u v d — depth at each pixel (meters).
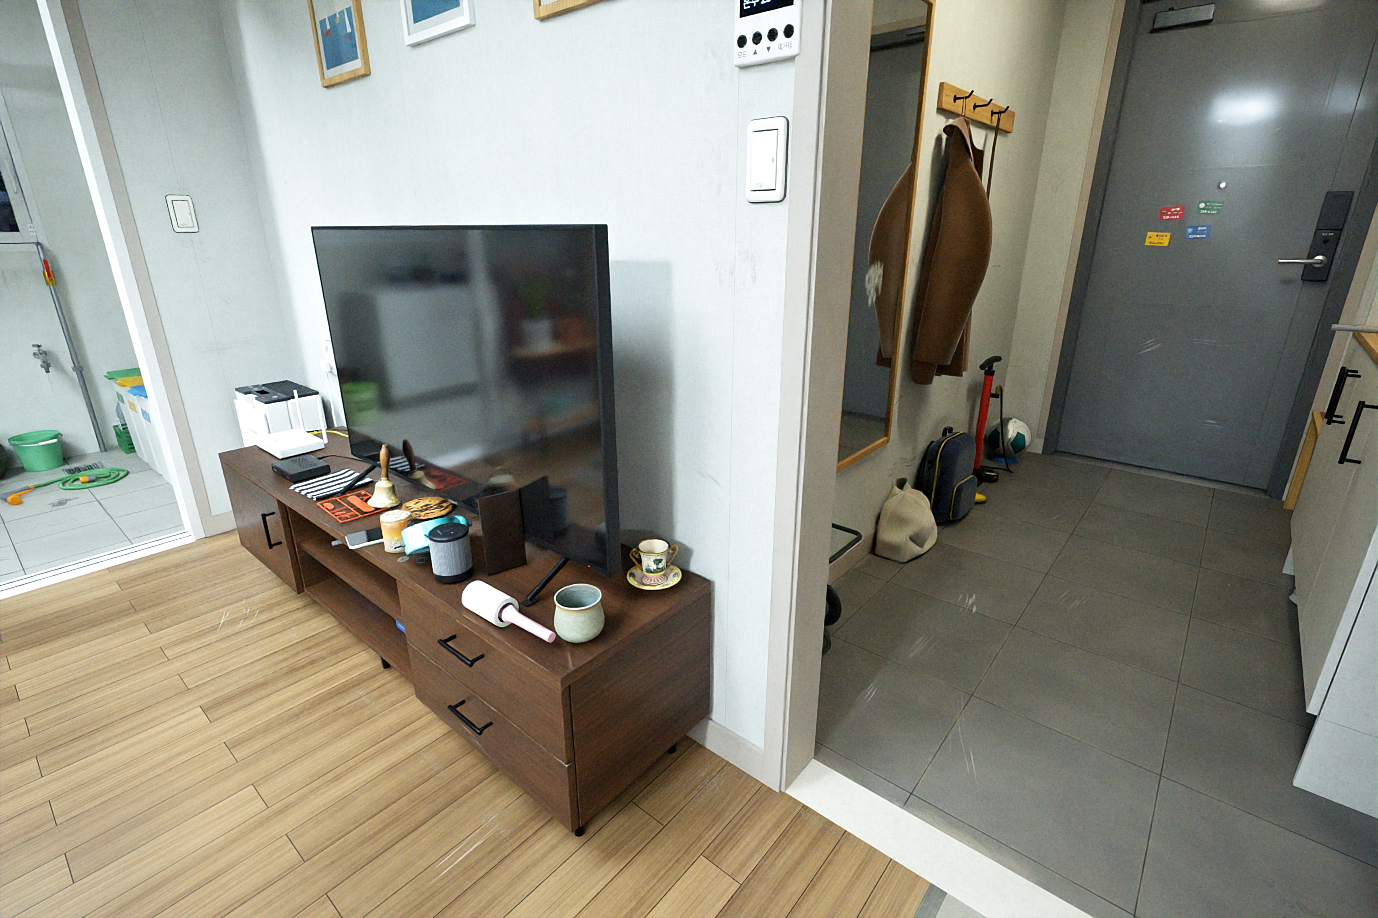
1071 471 3.169
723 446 1.259
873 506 2.365
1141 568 2.278
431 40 1.532
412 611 1.396
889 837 1.286
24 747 1.522
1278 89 2.572
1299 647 1.851
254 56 2.167
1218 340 2.883
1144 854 1.248
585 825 1.316
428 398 1.532
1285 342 2.744
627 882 1.201
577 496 1.245
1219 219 2.781
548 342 1.185
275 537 1.943
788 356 1.099
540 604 1.271
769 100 1.019
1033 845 1.267
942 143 2.162
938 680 1.726
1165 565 2.297
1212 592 2.128
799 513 1.176
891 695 1.673
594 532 1.239
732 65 1.045
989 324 3.003
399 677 1.751
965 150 2.082
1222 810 1.340
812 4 0.926
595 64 1.228
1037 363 3.318
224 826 1.318
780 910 1.150
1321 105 2.508
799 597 1.243
